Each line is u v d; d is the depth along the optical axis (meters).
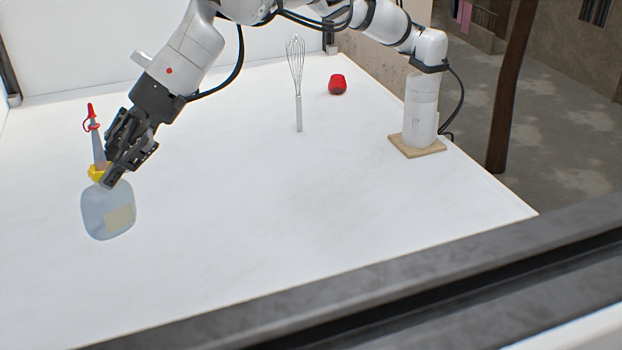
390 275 0.142
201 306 0.974
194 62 0.699
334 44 2.295
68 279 1.041
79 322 0.945
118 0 1.767
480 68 11.895
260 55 2.067
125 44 1.854
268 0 0.717
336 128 1.566
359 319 0.135
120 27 1.816
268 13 0.759
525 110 10.017
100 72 1.874
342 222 1.180
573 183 7.869
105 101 1.773
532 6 6.740
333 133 1.539
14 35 1.704
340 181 1.322
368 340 0.134
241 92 1.808
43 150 1.494
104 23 1.790
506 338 0.123
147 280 1.035
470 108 10.135
